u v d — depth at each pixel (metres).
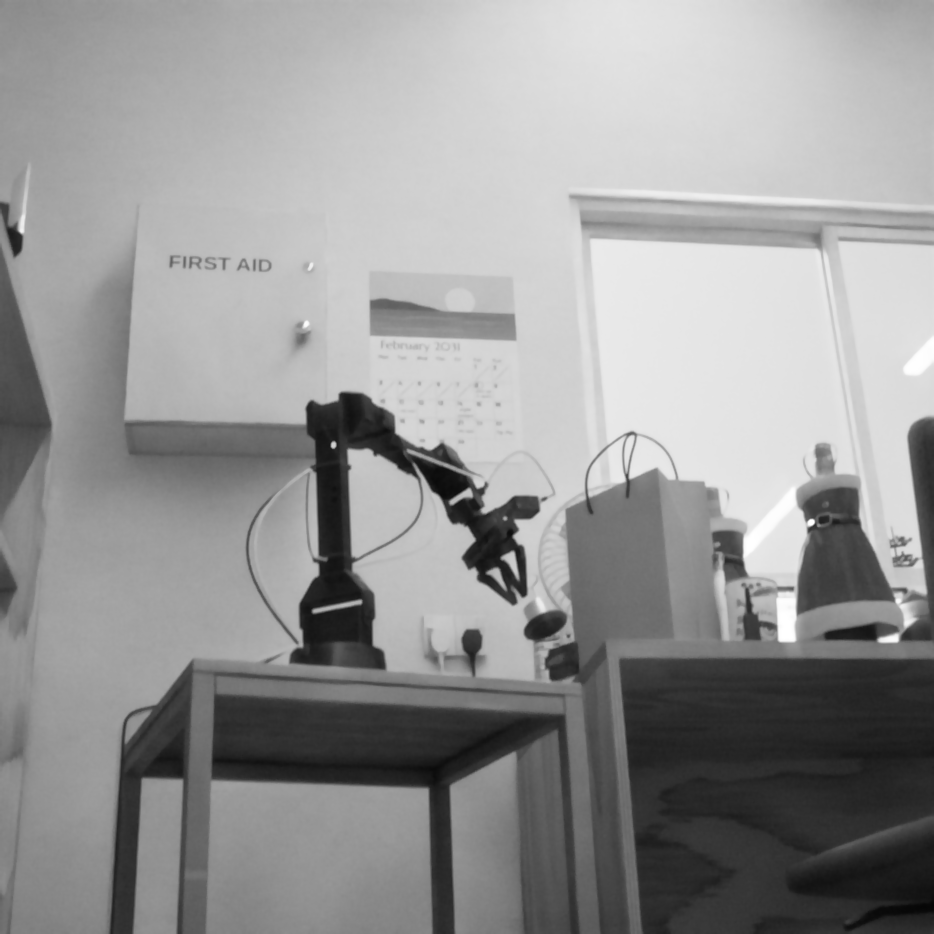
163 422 2.520
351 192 2.948
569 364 2.852
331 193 2.940
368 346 2.805
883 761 2.566
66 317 2.738
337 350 2.791
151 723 1.725
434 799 2.025
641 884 2.414
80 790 2.382
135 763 1.819
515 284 2.912
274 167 2.946
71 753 2.404
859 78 3.272
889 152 3.195
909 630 2.002
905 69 3.304
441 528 2.668
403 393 2.771
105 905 2.313
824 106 3.223
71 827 2.355
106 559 2.552
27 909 2.294
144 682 2.471
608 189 3.044
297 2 3.132
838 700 2.144
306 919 2.348
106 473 2.619
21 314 1.309
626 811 1.793
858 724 2.303
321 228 2.726
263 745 1.859
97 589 2.527
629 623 2.011
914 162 3.193
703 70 3.216
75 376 2.690
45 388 1.466
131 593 2.533
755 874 2.449
